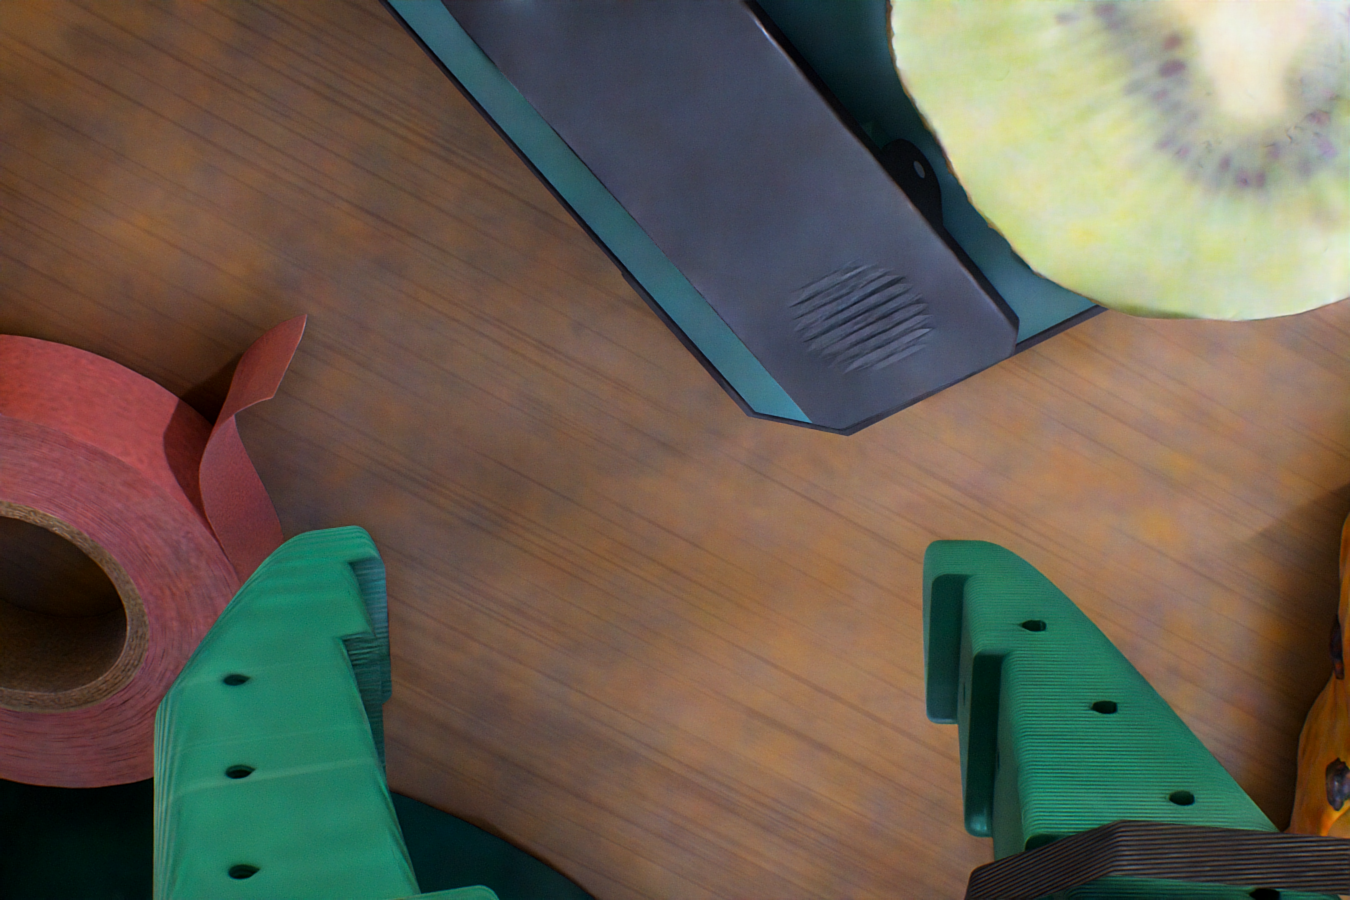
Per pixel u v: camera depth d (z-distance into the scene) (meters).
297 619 0.207
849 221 0.291
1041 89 0.264
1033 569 0.213
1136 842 0.178
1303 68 0.264
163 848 0.187
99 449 0.341
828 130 0.286
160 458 0.345
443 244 0.334
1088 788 0.189
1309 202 0.270
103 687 0.364
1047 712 0.196
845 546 0.350
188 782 0.191
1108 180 0.269
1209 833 0.178
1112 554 0.344
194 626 0.355
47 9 0.324
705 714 0.369
